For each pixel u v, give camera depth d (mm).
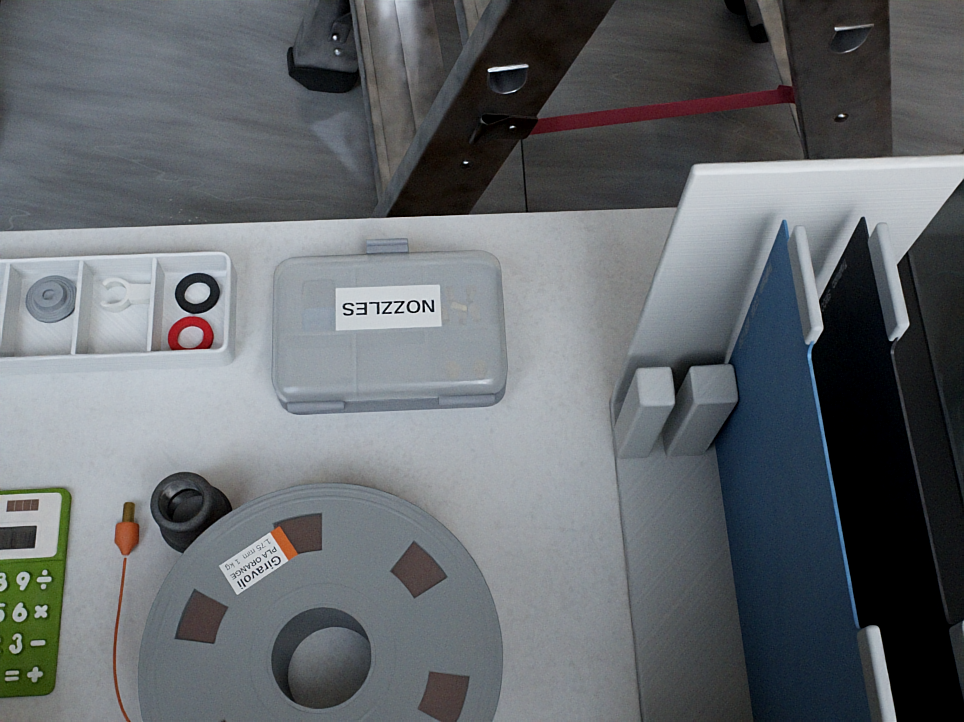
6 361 721
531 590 698
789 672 556
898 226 532
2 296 740
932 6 1675
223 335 757
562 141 1571
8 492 709
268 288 774
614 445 729
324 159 1552
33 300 758
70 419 735
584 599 697
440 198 1152
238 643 618
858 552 548
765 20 1295
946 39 1652
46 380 745
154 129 1565
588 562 706
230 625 621
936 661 451
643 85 1610
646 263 788
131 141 1557
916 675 476
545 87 1005
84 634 683
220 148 1556
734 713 663
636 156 1564
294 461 727
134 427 734
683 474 718
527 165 1555
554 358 758
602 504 720
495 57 955
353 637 685
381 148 1219
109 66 1604
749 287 585
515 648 684
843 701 460
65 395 741
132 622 686
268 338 760
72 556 701
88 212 1513
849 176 488
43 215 1510
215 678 610
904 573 482
